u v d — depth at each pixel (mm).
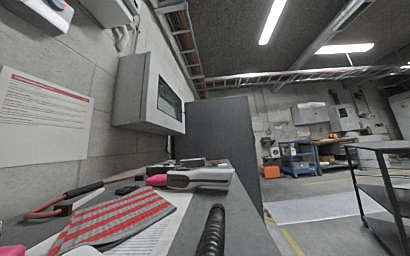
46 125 235
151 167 480
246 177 853
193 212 177
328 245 722
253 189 832
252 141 901
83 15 325
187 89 1760
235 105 968
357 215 947
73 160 283
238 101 973
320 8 1178
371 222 753
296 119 2720
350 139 2157
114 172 407
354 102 2811
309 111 2570
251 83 2175
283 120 2878
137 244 114
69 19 257
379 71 1862
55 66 257
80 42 317
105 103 397
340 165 2116
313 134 2747
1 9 178
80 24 316
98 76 374
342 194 1332
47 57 242
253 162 870
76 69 305
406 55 1745
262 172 2524
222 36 1515
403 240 460
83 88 323
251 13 1228
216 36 1508
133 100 421
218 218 123
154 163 691
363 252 632
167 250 106
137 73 445
